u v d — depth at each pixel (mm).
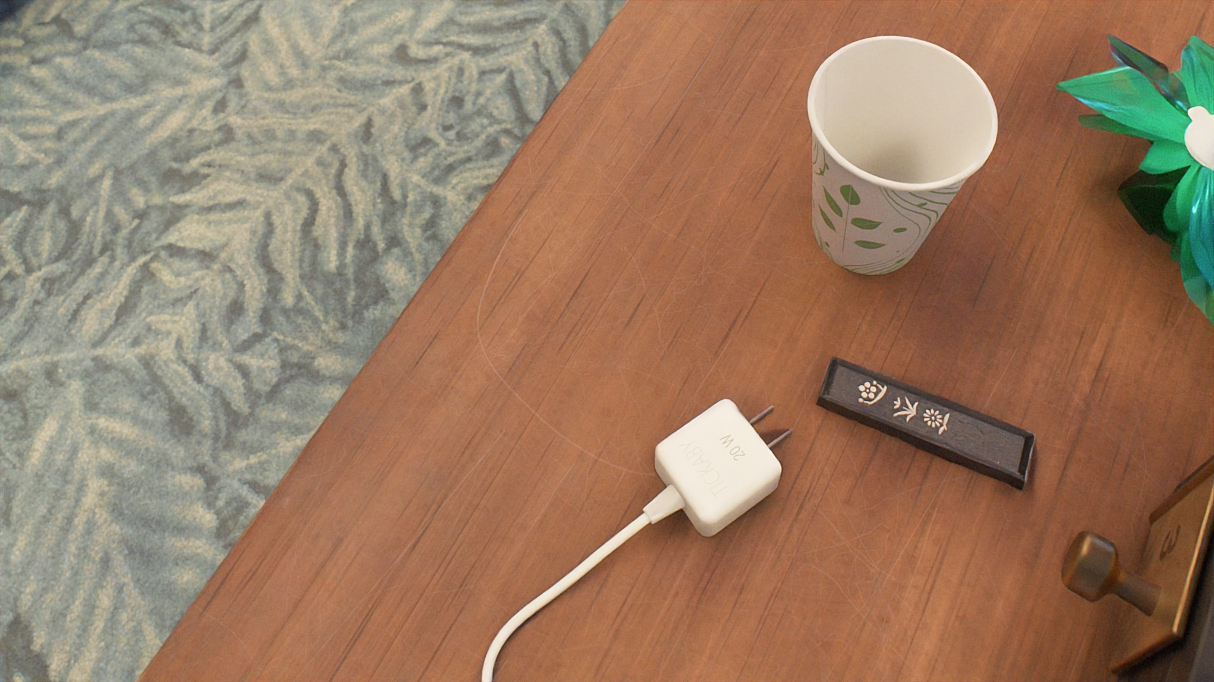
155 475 1451
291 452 1454
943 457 529
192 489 1436
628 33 690
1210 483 442
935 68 541
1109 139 620
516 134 1712
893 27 677
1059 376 546
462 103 1754
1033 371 549
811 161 627
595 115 657
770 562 508
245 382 1515
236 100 1793
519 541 522
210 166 1723
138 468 1458
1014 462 516
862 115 577
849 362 548
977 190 608
